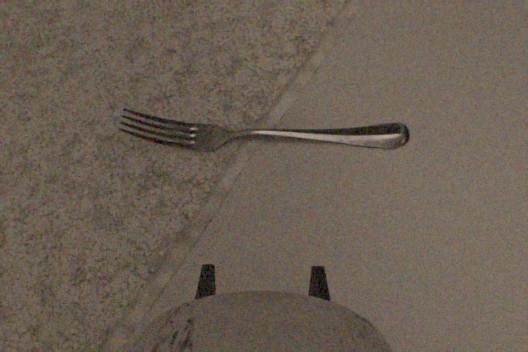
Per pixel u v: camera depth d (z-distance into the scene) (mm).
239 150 274
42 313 247
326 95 288
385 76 289
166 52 310
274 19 312
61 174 281
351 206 257
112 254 256
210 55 305
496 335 223
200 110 288
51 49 322
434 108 276
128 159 280
